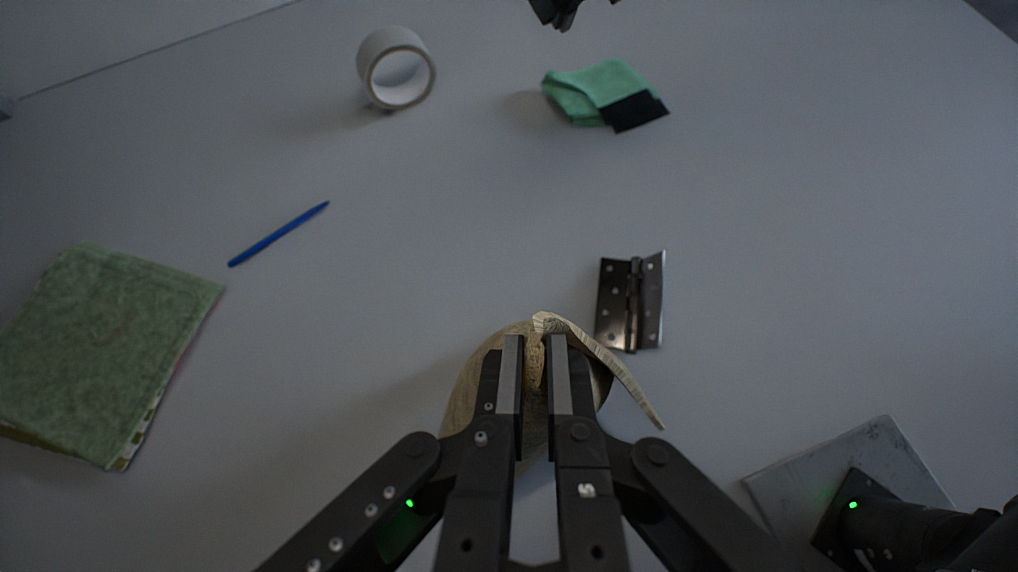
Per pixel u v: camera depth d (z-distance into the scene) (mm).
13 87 618
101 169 568
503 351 136
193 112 591
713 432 387
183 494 407
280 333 459
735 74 532
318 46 617
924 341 399
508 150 520
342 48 611
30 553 400
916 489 347
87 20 582
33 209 553
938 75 506
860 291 421
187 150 566
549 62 567
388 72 586
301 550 86
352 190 519
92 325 464
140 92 615
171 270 487
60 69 621
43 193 561
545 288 451
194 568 383
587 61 561
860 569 324
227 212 524
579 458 101
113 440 415
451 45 594
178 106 598
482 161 518
